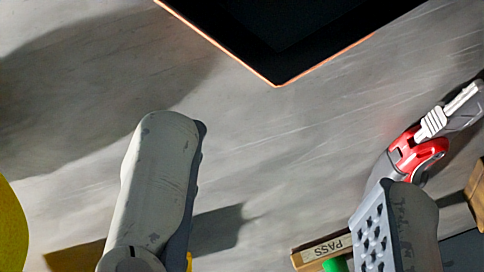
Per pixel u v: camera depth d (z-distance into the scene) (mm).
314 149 451
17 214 330
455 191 576
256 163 446
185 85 359
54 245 469
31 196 410
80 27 306
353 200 535
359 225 164
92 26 307
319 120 423
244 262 582
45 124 356
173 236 134
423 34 376
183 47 334
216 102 379
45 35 304
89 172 405
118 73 338
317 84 390
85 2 294
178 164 145
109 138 381
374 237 154
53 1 289
